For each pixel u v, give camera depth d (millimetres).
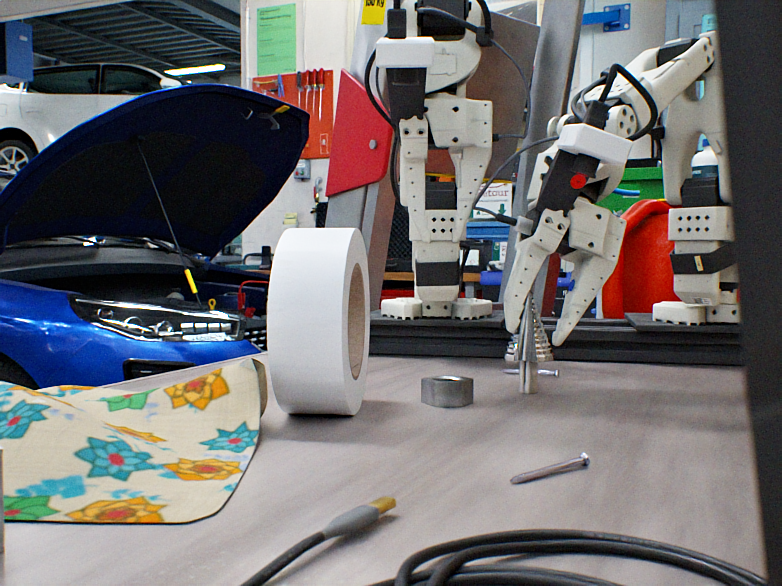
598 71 4566
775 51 80
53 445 336
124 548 262
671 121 683
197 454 374
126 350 2490
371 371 656
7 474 322
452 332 746
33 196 2856
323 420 463
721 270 692
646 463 370
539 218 544
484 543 262
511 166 1284
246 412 415
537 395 547
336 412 464
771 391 86
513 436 424
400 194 723
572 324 550
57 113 8647
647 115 576
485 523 287
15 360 2556
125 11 9930
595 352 717
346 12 5214
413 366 686
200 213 3836
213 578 238
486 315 768
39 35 10915
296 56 5385
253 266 5239
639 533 277
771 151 82
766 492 89
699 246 671
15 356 2555
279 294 432
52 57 11868
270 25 5457
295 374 437
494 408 500
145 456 348
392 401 523
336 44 5255
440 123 542
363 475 349
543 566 248
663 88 590
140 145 3050
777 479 88
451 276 712
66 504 300
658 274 1212
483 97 1196
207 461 362
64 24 10356
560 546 258
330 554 257
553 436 424
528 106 554
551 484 336
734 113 84
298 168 5347
